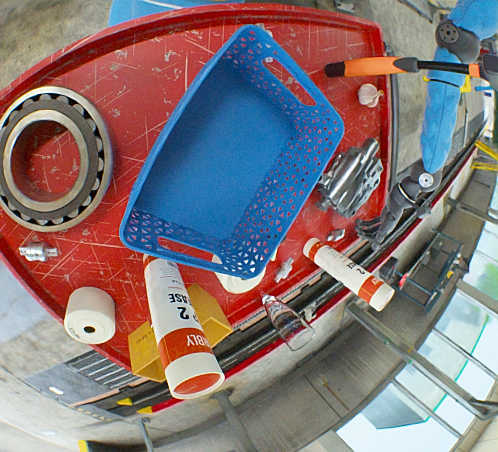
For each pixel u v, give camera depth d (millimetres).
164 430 2127
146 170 174
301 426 2326
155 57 211
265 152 350
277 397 2823
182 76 241
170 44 212
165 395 1652
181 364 154
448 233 4609
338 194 406
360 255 2320
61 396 1026
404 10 1199
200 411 2254
